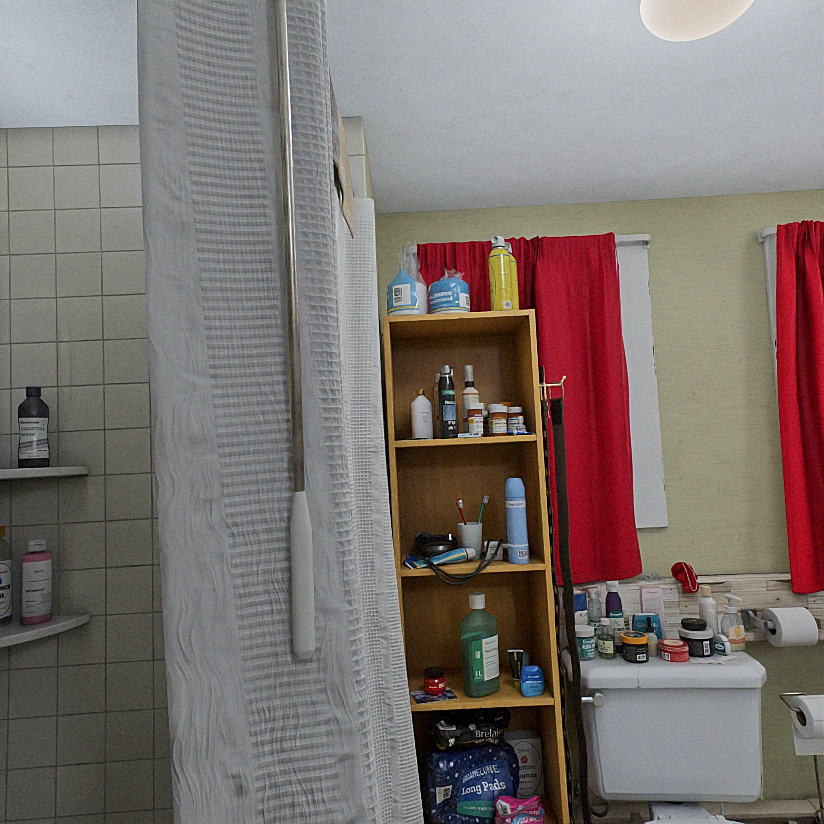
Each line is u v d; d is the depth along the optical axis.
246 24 0.534
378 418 1.440
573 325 2.068
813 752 1.747
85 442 1.501
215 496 0.485
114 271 1.531
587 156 1.834
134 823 1.441
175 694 0.469
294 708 0.482
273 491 0.497
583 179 1.987
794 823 1.985
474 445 1.957
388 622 1.405
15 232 1.537
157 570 1.480
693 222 2.171
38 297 1.526
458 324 1.788
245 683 0.478
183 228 0.495
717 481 2.109
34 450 1.421
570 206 2.175
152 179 0.489
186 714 0.468
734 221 2.172
